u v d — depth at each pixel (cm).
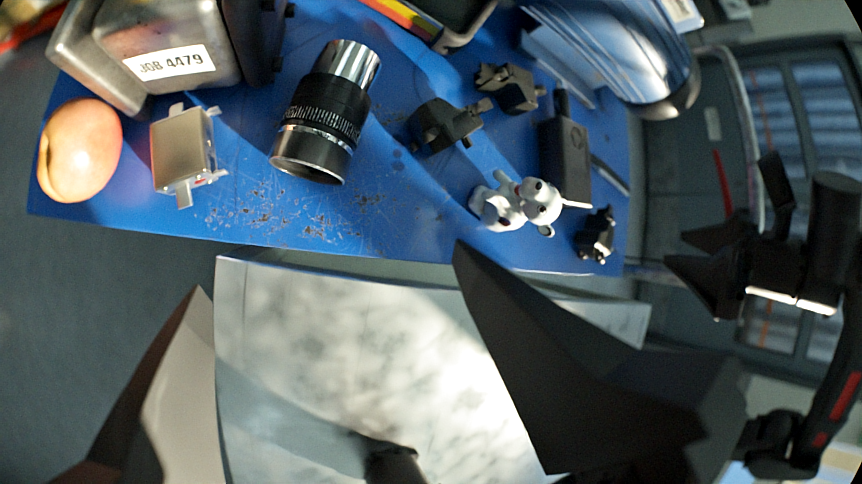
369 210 21.2
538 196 17.3
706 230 19.1
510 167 26.6
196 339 5.4
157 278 65.1
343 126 14.8
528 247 28.4
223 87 15.2
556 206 17.8
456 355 25.9
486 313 7.4
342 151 15.3
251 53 10.9
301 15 16.7
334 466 21.3
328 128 14.2
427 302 24.1
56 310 37.6
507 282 6.7
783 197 7.6
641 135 189.5
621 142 37.2
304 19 16.9
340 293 20.9
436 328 24.7
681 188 161.0
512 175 26.8
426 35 20.2
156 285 65.0
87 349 46.6
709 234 18.9
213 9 6.8
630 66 21.2
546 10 19.1
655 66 19.3
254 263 18.0
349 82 14.3
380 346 22.5
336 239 20.3
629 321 43.3
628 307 42.2
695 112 138.4
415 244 23.0
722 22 54.4
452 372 25.9
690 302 147.2
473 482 29.7
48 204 7.5
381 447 23.3
